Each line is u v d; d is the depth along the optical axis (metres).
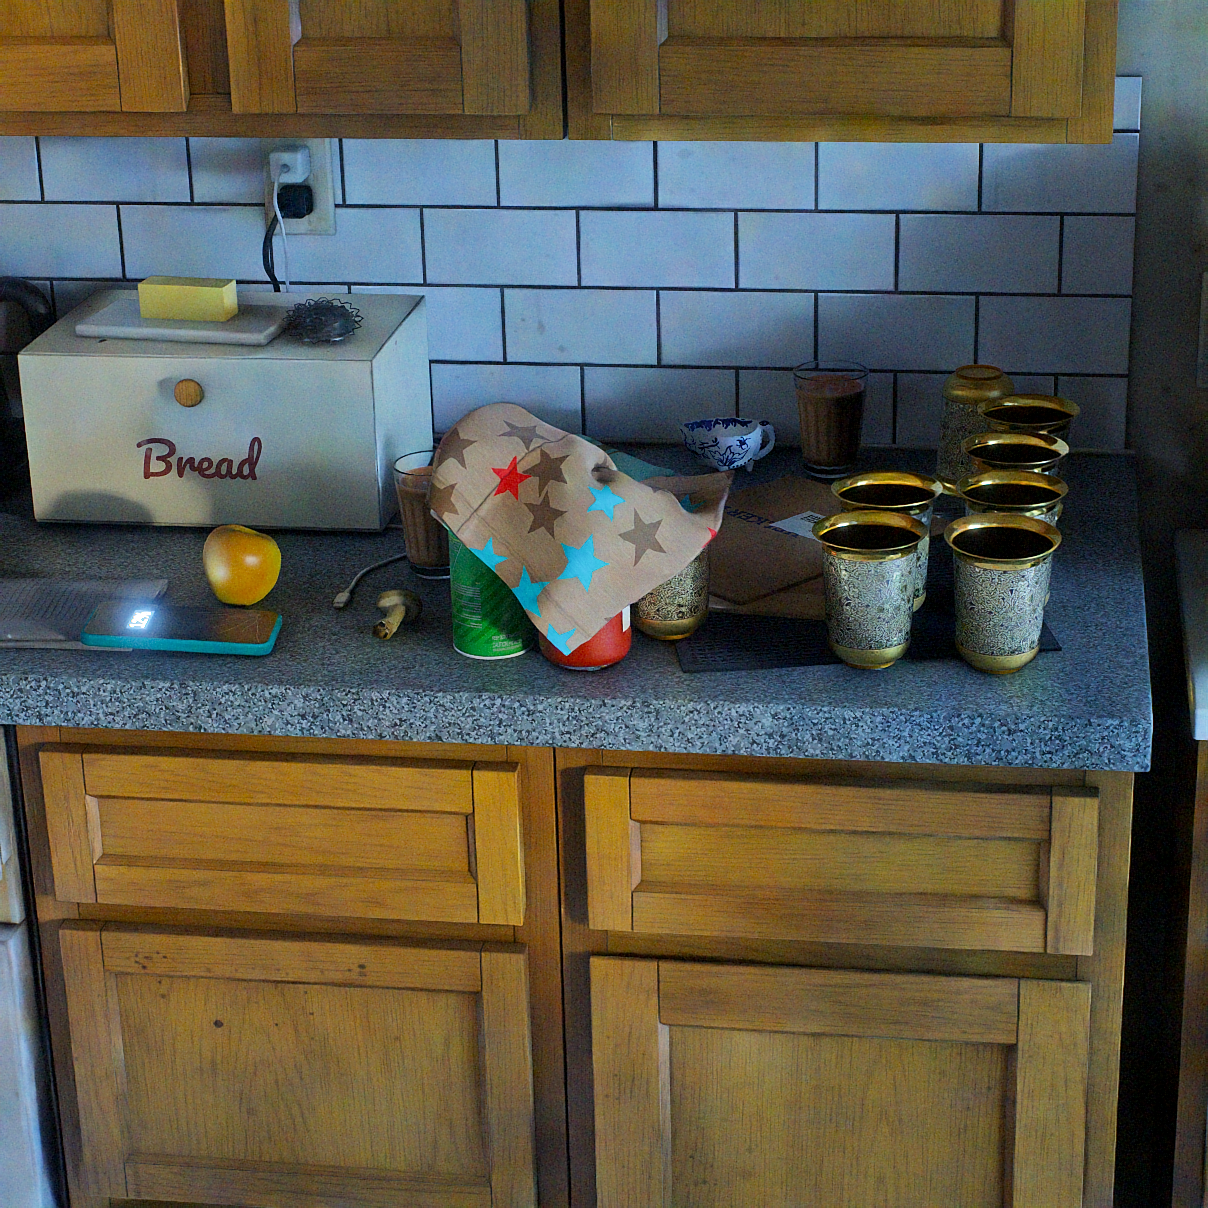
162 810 2.272
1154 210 2.587
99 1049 2.360
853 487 2.285
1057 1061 2.219
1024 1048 2.219
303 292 2.741
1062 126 2.267
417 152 2.670
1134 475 2.614
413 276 2.717
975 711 2.108
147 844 2.286
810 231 2.638
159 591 2.378
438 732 2.183
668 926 2.229
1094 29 2.234
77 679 2.217
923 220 2.617
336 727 2.196
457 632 2.237
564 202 2.665
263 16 2.316
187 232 2.737
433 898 2.254
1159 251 2.600
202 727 2.215
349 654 2.247
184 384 2.447
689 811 2.188
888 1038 2.242
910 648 2.222
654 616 2.234
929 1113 2.263
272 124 2.372
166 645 2.244
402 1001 2.303
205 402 2.474
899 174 2.604
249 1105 2.366
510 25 2.286
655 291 2.685
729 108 2.284
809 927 2.209
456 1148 2.349
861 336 2.668
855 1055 2.254
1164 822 2.815
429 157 2.670
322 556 2.463
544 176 2.659
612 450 2.682
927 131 2.286
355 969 2.290
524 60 2.295
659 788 2.185
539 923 2.271
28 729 2.279
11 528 2.555
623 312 2.697
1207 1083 2.453
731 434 2.672
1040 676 2.168
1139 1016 2.901
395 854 2.252
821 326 2.671
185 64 2.354
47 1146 2.437
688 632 2.249
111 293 2.675
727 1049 2.271
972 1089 2.249
